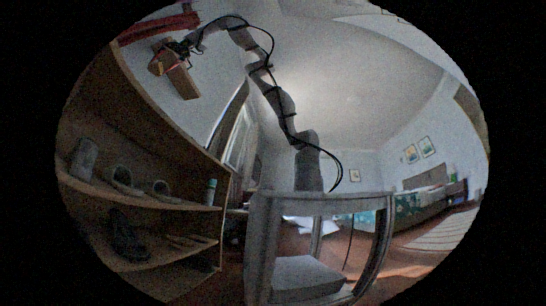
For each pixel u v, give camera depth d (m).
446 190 0.688
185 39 0.172
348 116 2.329
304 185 0.395
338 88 1.698
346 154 3.643
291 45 1.049
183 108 0.655
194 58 0.547
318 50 1.071
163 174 0.545
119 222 0.143
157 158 0.506
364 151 3.636
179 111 0.628
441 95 0.693
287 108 0.457
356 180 3.176
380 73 1.149
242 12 0.439
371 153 3.590
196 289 0.135
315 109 2.286
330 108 2.198
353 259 0.502
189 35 0.159
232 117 1.222
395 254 0.338
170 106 0.545
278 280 0.186
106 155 0.218
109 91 0.095
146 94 0.160
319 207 0.205
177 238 0.338
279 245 1.022
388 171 2.885
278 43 1.030
